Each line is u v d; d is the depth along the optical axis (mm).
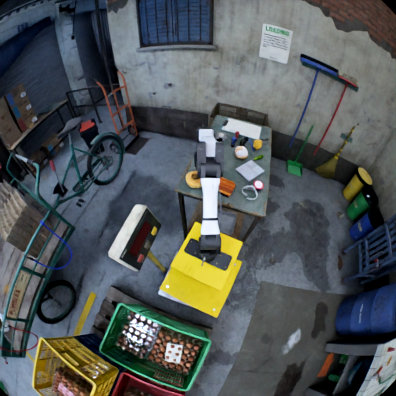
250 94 1642
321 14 515
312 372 659
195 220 1419
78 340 655
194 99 1947
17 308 459
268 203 1774
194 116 2107
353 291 1082
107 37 2449
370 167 1484
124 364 610
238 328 1081
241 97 1715
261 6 749
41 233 833
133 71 1798
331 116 1370
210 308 1106
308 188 1895
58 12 910
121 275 1344
